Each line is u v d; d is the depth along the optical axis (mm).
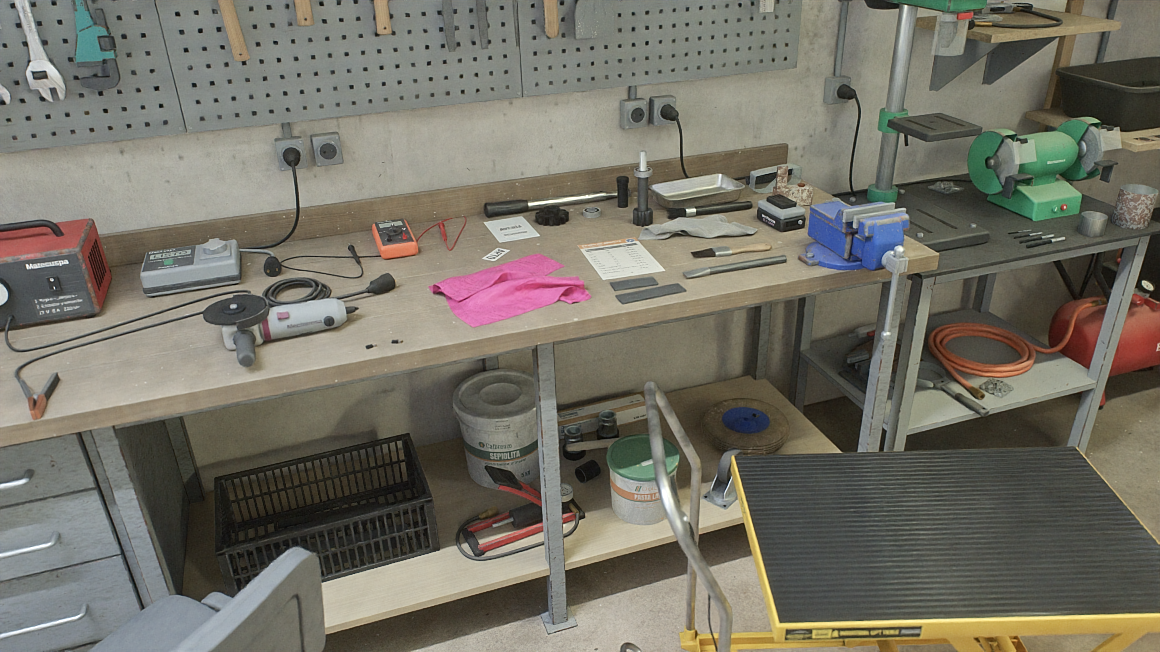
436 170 2269
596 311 1797
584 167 2404
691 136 2471
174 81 1943
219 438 2398
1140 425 2925
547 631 2197
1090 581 1450
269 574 1282
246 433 2419
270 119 2035
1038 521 1584
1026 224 2421
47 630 1741
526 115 2284
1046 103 2836
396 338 1716
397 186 2253
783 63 2413
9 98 1799
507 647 2162
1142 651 2099
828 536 1565
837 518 1606
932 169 2812
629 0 2192
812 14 2429
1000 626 1391
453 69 2123
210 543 2234
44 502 1621
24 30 1767
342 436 2524
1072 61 2807
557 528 2073
